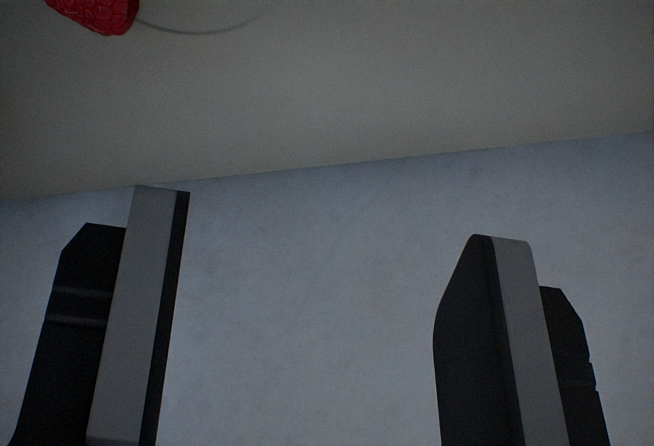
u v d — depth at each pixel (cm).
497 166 34.0
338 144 31.5
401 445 30.3
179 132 30.8
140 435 9.6
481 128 30.8
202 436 31.7
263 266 34.0
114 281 11.3
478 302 12.2
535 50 27.3
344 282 33.1
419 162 34.7
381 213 34.0
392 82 28.5
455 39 26.8
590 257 31.9
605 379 30.0
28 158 32.1
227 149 31.7
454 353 12.8
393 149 31.8
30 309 35.0
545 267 32.0
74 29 26.3
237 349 32.8
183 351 33.1
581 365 11.9
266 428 31.4
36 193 34.2
